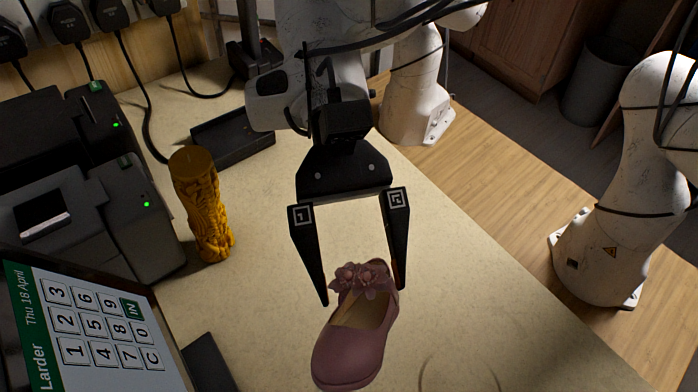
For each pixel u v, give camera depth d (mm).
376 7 381
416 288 560
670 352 713
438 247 605
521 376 494
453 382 485
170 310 521
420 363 497
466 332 524
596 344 524
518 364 502
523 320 539
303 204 379
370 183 391
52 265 327
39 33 658
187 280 548
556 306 555
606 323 740
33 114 534
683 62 566
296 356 493
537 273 798
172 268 543
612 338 723
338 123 336
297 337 508
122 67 771
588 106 2111
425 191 673
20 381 235
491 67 2440
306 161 388
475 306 548
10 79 667
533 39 2095
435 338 517
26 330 263
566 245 785
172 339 396
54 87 572
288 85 390
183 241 586
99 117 556
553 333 530
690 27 1975
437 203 658
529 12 2056
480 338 521
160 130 729
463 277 575
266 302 535
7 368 234
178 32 803
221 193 646
